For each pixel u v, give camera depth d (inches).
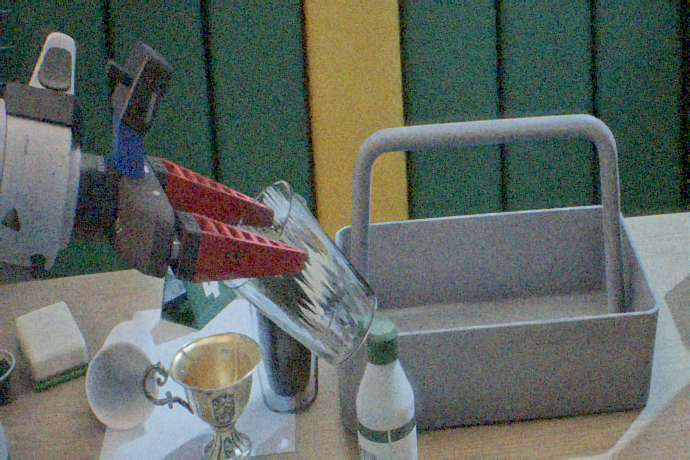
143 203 29.15
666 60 77.21
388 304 53.12
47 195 28.24
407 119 76.34
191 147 73.88
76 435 46.22
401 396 40.05
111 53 72.75
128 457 44.91
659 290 54.91
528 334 44.73
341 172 75.86
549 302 53.79
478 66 75.43
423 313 53.21
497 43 75.87
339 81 74.29
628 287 50.39
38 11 70.01
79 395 48.62
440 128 45.63
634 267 49.22
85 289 56.34
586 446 45.09
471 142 45.87
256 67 73.22
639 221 60.91
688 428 45.89
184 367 43.91
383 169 76.24
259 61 73.15
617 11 75.85
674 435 45.53
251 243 30.65
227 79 73.12
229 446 44.36
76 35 70.81
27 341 49.51
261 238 31.57
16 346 52.05
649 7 76.09
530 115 76.80
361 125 75.26
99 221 29.89
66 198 28.53
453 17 74.34
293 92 74.01
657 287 55.15
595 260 53.62
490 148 76.98
